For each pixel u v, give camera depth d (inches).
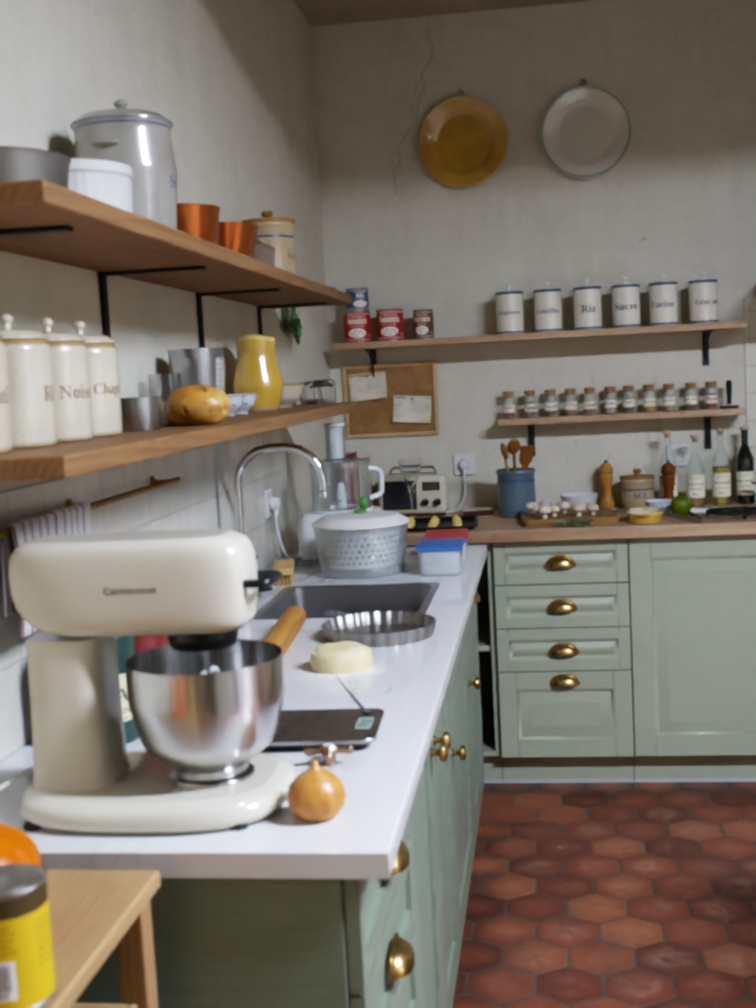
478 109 177.81
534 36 176.67
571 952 118.41
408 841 73.81
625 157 176.74
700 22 173.48
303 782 58.17
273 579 59.55
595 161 176.70
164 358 104.52
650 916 125.22
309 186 174.46
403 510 181.00
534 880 135.49
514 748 164.66
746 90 173.61
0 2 74.78
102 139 78.80
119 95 95.68
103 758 60.90
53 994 42.75
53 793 60.20
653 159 176.26
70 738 60.41
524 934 122.69
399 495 180.77
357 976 55.41
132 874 53.24
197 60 118.43
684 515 160.96
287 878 54.87
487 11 177.17
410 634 95.78
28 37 78.76
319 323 178.20
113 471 90.51
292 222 127.58
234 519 124.82
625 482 175.63
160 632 59.21
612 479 178.69
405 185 181.31
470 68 178.32
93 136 79.50
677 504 163.41
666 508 168.08
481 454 183.96
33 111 79.10
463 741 123.70
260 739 59.60
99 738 60.71
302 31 173.65
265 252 116.30
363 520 127.44
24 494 74.96
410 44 179.10
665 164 176.11
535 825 151.75
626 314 172.99
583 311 173.48
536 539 159.77
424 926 82.95
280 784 60.41
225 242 101.02
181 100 112.52
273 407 122.38
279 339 150.62
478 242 180.76
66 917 49.23
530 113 177.86
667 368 179.05
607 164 176.11
